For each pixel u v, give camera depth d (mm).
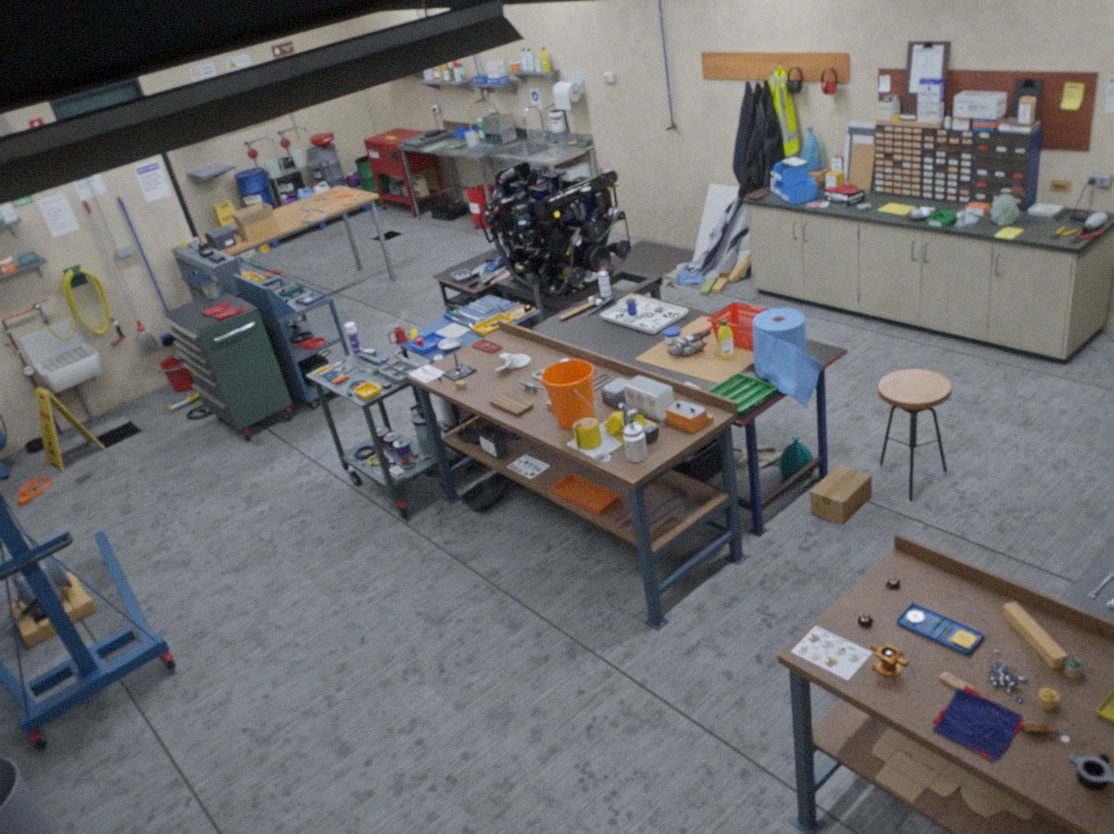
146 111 2030
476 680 4503
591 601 4842
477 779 4000
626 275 7436
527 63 9320
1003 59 5941
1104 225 5714
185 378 7991
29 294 7342
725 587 4754
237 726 4520
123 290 7748
